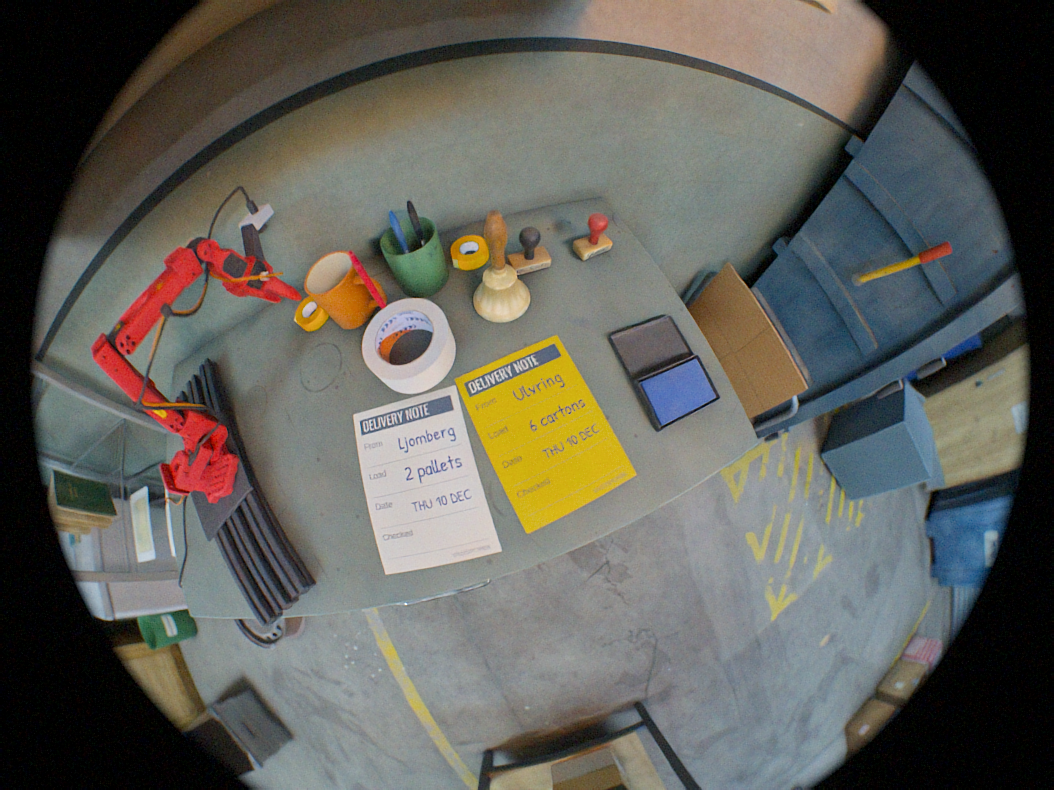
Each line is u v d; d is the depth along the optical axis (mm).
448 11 178
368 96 242
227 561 248
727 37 236
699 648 933
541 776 549
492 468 354
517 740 753
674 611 1022
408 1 151
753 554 1100
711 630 966
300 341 413
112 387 285
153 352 158
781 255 865
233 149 198
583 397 388
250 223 246
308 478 336
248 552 263
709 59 282
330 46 162
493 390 389
